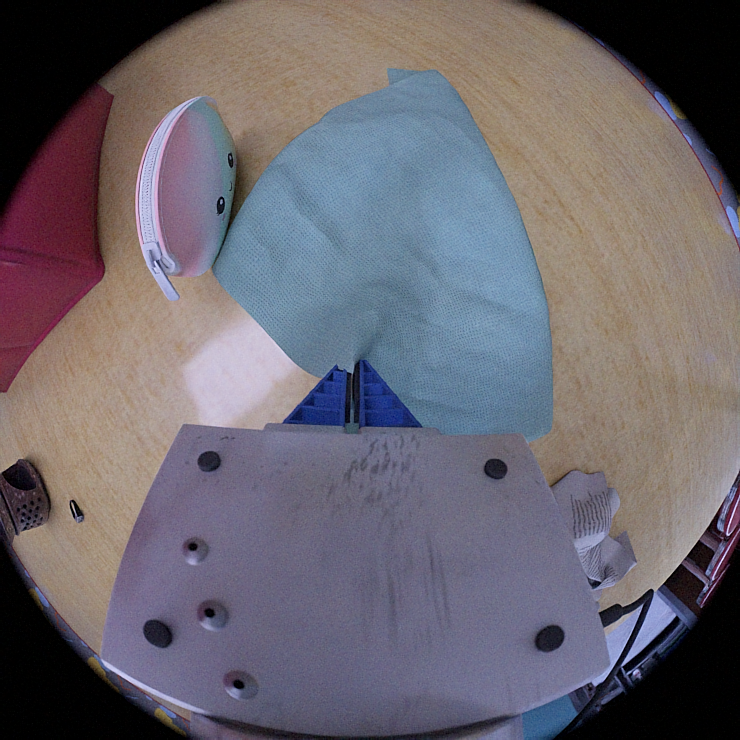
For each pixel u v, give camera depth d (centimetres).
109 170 16.2
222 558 5.1
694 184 17.1
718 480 21.6
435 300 18.1
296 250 17.3
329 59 15.8
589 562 17.4
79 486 19.3
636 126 16.4
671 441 20.2
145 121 15.7
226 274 16.2
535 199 17.7
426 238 17.7
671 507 21.2
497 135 17.1
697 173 16.8
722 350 19.4
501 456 8.1
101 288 17.5
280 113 16.5
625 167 17.2
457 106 14.6
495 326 18.1
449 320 18.3
